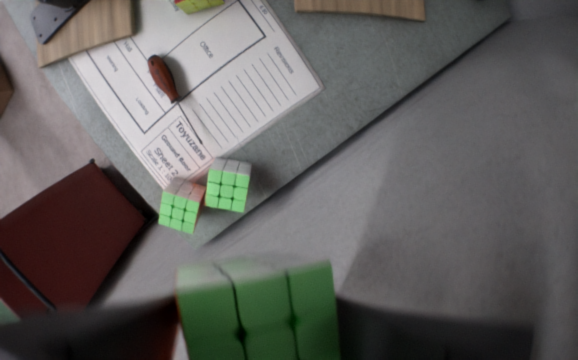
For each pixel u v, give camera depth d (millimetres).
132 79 321
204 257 431
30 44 268
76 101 321
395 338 55
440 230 169
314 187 367
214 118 354
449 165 211
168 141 361
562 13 201
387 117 384
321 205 316
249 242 365
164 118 348
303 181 409
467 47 328
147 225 1314
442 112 284
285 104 354
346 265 210
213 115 353
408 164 258
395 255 183
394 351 54
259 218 409
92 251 824
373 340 65
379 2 290
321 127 370
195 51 316
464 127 232
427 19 312
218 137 365
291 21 311
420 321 55
